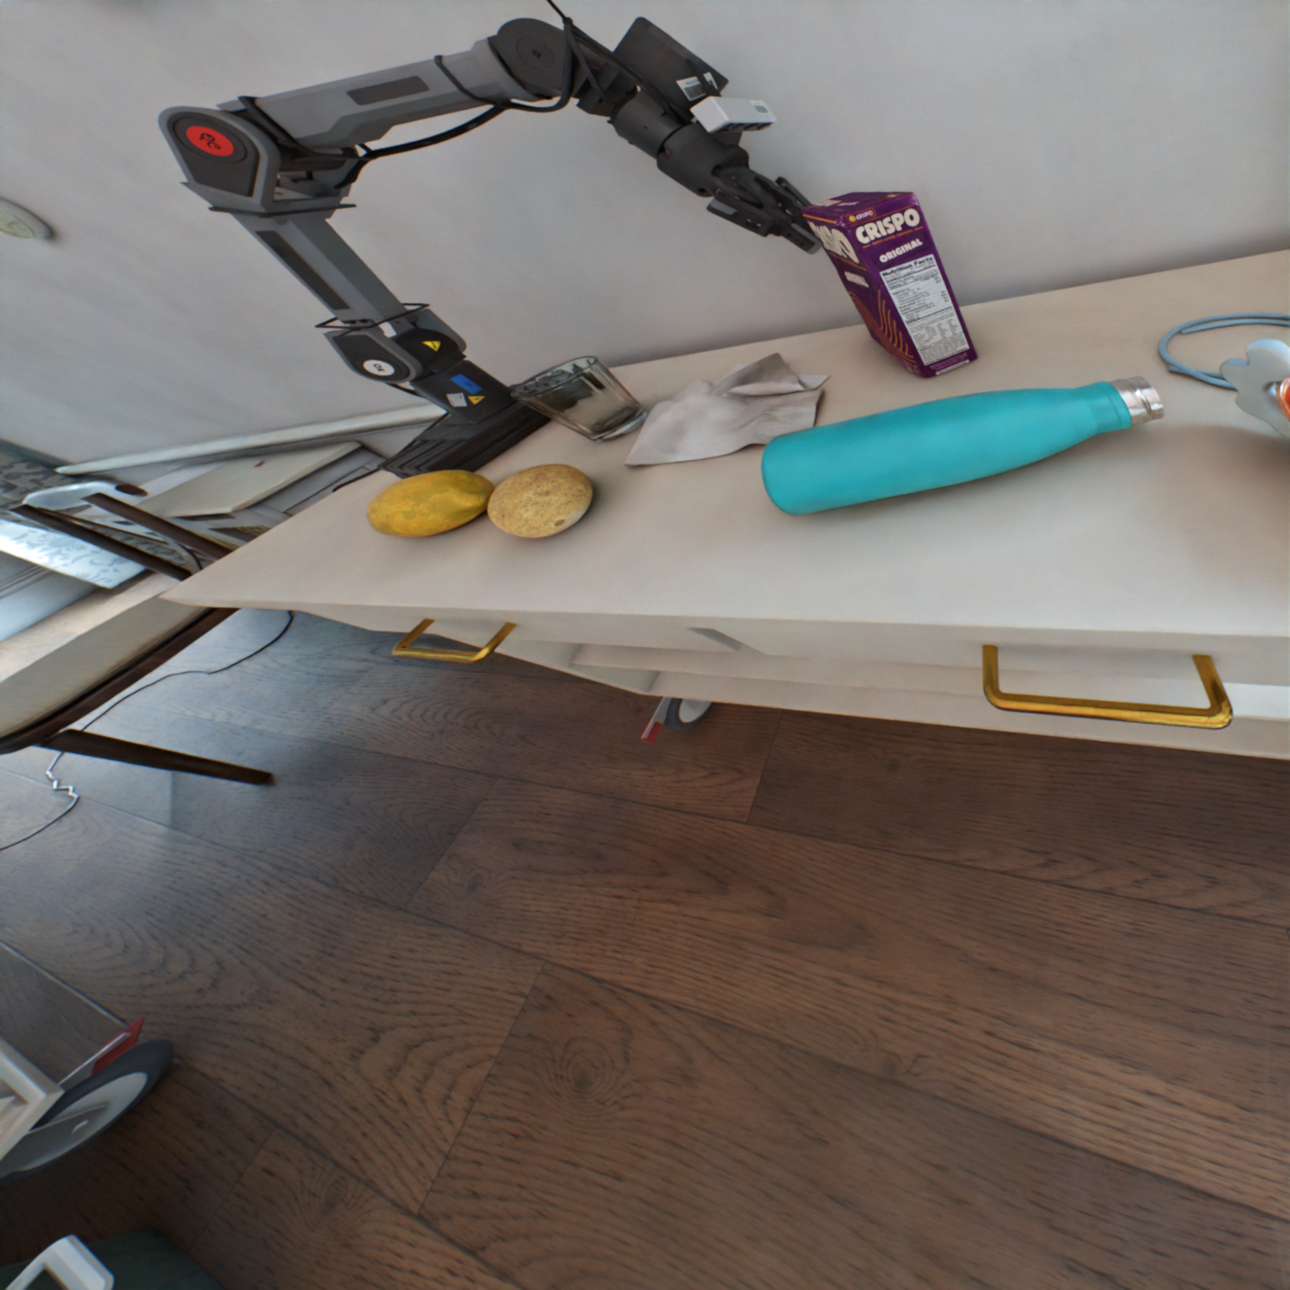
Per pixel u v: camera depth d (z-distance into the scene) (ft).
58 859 3.298
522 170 1.787
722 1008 1.897
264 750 3.665
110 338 3.012
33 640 6.347
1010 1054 1.634
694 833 2.444
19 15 1.583
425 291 2.343
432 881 2.568
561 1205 1.606
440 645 4.180
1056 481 0.900
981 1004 1.741
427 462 1.608
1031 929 1.866
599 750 2.964
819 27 1.342
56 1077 2.257
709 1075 1.762
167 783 3.632
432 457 1.647
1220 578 0.656
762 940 2.037
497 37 1.102
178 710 4.338
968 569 0.778
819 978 1.900
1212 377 1.054
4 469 4.586
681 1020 1.898
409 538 1.382
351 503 1.738
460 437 1.702
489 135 1.699
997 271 1.867
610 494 1.300
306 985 2.315
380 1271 1.587
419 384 1.699
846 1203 1.479
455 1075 1.928
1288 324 1.143
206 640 5.238
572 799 2.749
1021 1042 1.649
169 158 1.937
